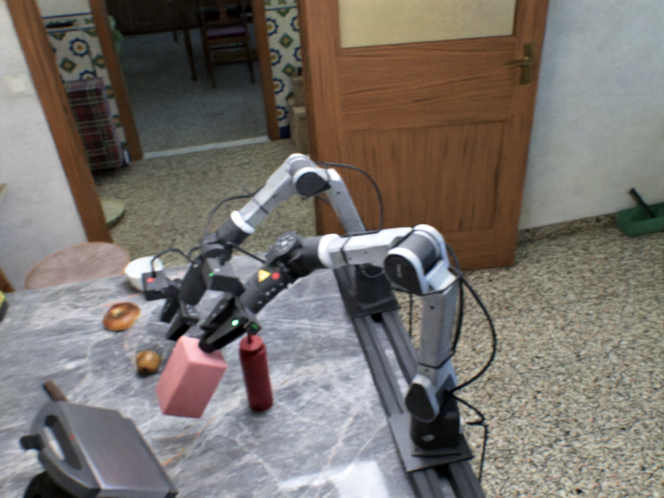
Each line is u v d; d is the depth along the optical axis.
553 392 2.237
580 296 2.701
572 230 3.138
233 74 5.776
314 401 1.278
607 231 3.140
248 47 5.337
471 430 2.109
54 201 2.370
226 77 5.706
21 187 2.308
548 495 1.884
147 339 1.472
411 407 1.042
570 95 2.700
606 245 3.031
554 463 1.980
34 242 2.441
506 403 2.203
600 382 2.267
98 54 3.768
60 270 2.241
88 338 1.486
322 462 1.148
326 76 2.291
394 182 2.592
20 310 1.594
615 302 2.655
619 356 2.376
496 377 2.314
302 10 2.215
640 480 1.913
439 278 0.916
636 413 2.136
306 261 1.031
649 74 2.745
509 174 2.622
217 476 1.134
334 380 1.327
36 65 2.082
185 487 1.117
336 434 1.202
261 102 5.070
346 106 2.367
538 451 2.022
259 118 4.758
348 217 1.320
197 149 4.301
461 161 2.571
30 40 2.036
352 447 1.174
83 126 3.671
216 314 1.096
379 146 2.489
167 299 1.354
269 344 1.435
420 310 2.673
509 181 2.642
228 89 5.402
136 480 0.971
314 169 1.218
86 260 2.287
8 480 1.149
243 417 1.251
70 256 2.313
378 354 1.338
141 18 7.198
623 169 3.011
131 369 1.386
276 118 4.278
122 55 6.559
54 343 1.476
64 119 2.202
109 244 2.366
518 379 2.299
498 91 2.403
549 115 2.729
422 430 1.078
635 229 3.054
